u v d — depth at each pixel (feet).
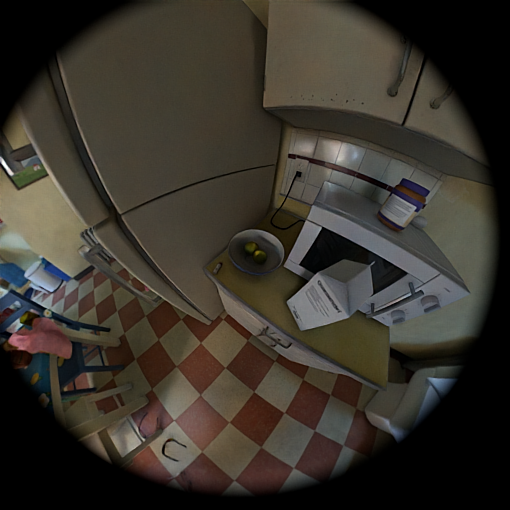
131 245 0.661
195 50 0.287
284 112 0.837
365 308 0.794
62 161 0.205
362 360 0.539
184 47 0.249
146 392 1.443
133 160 0.460
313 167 1.596
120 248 0.593
